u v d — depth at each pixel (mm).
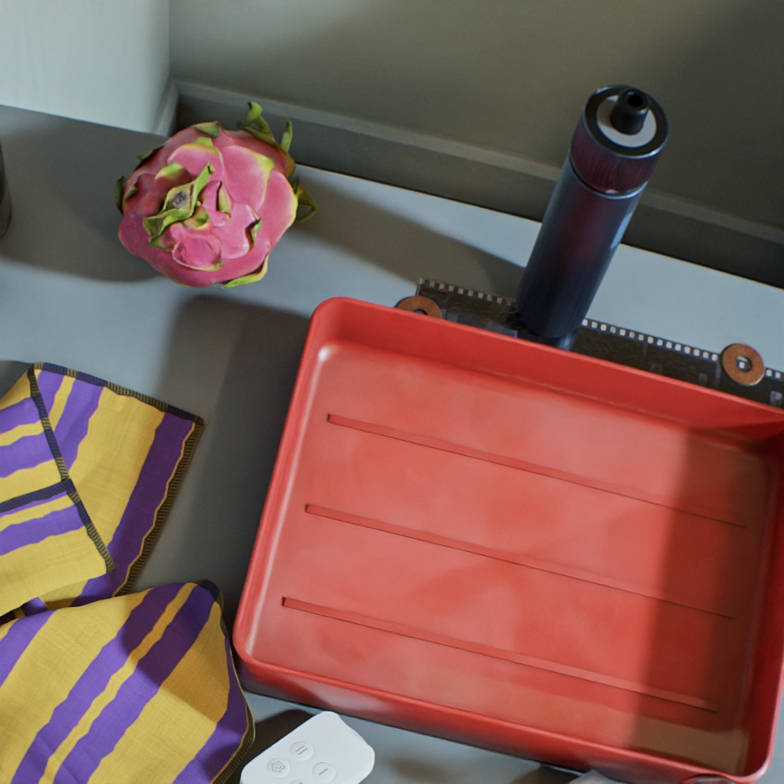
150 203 726
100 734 748
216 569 781
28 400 784
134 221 745
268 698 765
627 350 811
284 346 810
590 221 697
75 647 756
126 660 762
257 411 801
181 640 770
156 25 1613
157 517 786
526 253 825
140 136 842
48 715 747
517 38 1558
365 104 1736
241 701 747
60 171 836
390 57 1644
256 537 735
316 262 823
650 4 1450
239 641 722
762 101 1536
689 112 1590
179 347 810
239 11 1632
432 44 1605
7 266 822
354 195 833
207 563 782
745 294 821
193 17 1660
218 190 734
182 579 780
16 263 822
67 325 813
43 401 784
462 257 824
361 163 1823
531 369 779
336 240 826
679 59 1515
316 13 1604
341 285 819
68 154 839
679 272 824
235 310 815
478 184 1802
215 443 797
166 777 739
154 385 805
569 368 768
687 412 777
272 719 763
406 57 1637
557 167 1742
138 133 842
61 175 835
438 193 1841
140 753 746
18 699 751
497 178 1780
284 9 1611
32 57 1155
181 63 1745
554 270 747
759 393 806
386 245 825
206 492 791
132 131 843
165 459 794
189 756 750
